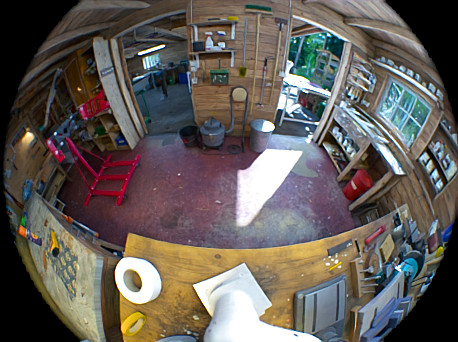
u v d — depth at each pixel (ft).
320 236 3.658
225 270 1.034
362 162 4.340
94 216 3.577
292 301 0.763
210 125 5.378
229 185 5.077
